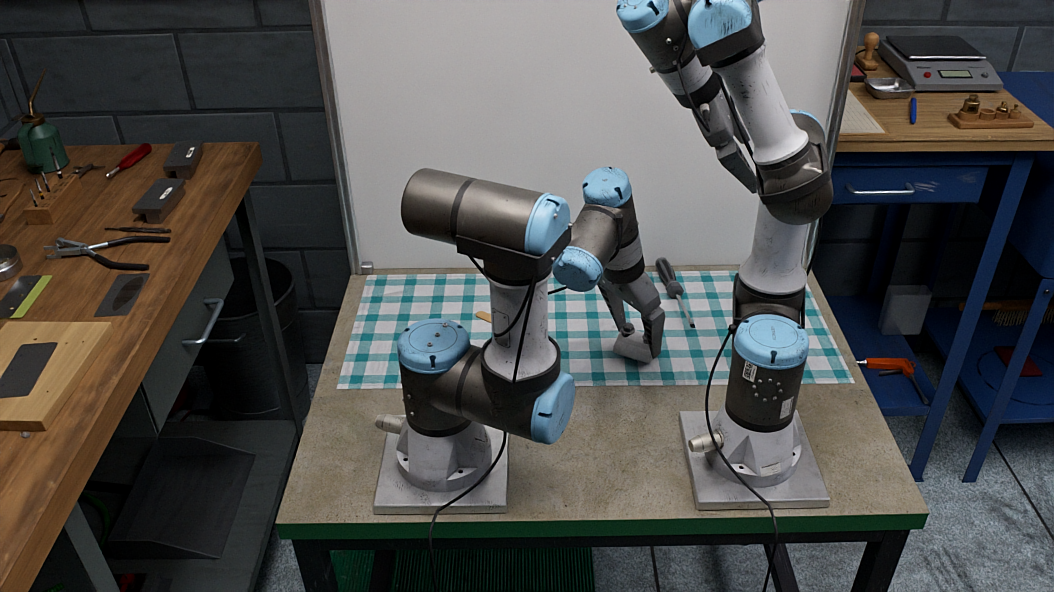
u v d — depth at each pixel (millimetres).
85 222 1437
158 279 1292
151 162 1624
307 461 1184
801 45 1354
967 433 2287
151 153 1657
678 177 1486
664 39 977
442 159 1460
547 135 1437
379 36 1336
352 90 1386
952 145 1585
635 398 1289
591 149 1453
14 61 1994
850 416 1254
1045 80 1965
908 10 1974
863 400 1282
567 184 1491
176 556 1735
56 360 1104
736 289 1162
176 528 1804
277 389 2028
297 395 2274
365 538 1113
